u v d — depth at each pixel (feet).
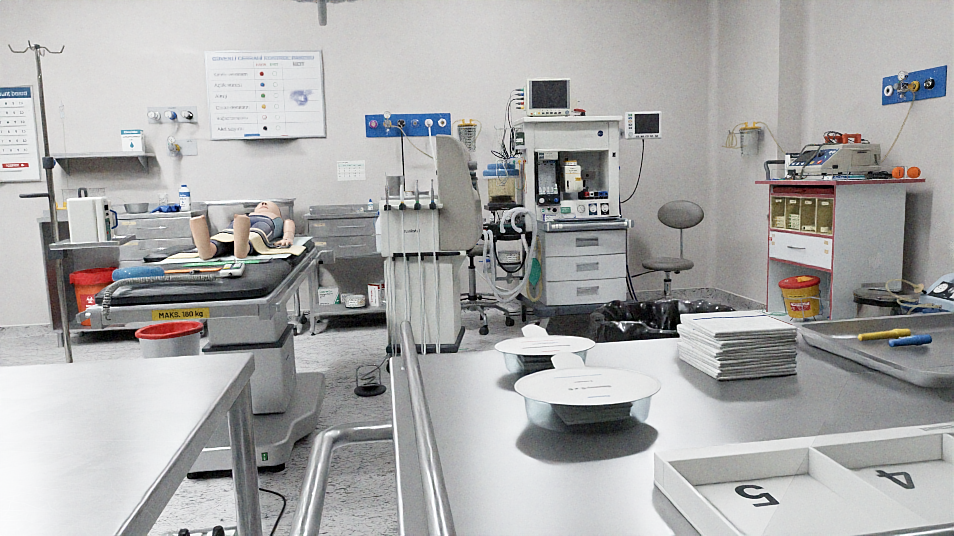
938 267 11.703
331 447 1.826
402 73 16.548
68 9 15.312
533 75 17.008
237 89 16.012
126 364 2.165
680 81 17.568
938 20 11.420
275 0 15.929
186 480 7.997
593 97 17.293
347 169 16.633
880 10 12.749
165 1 15.588
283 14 15.992
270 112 16.182
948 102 11.314
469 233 11.655
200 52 15.832
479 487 1.235
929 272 11.907
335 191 16.662
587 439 1.443
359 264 16.961
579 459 1.343
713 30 17.481
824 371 1.864
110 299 6.123
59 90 15.492
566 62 17.086
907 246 12.393
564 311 14.181
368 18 16.278
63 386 1.940
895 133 12.547
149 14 15.572
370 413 10.148
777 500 1.128
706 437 1.432
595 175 15.509
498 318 16.669
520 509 1.148
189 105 15.939
